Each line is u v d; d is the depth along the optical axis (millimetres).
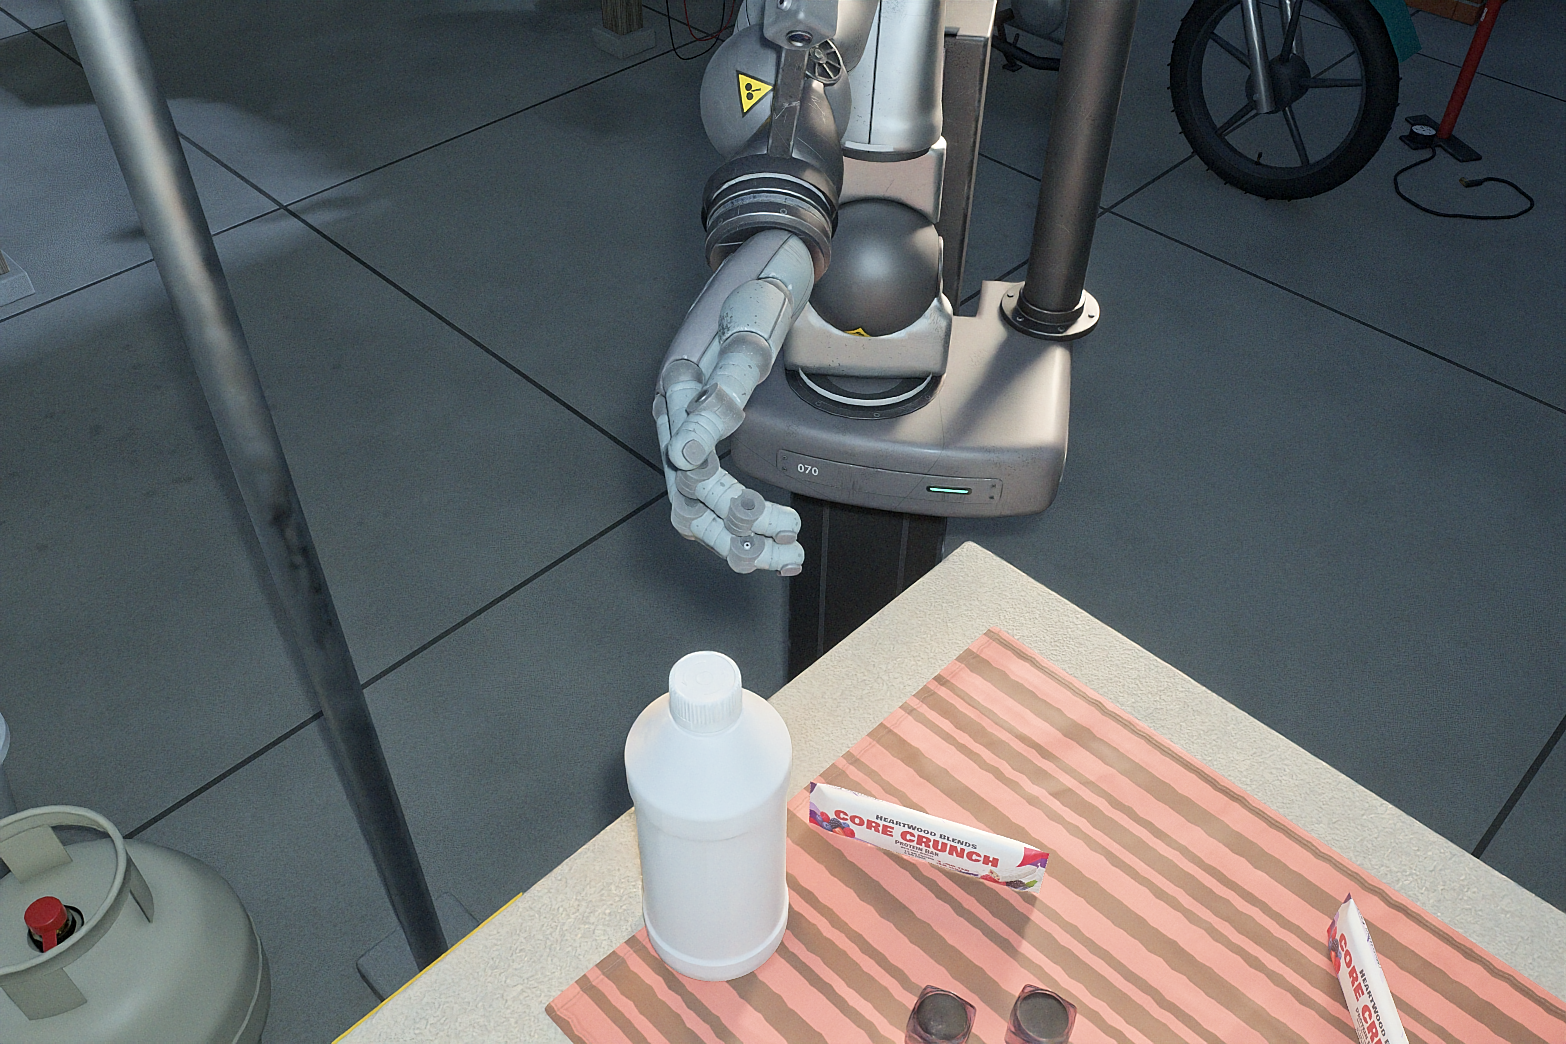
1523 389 2883
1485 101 3894
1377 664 2304
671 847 672
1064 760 882
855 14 678
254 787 2087
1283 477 2660
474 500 2578
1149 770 877
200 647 2296
